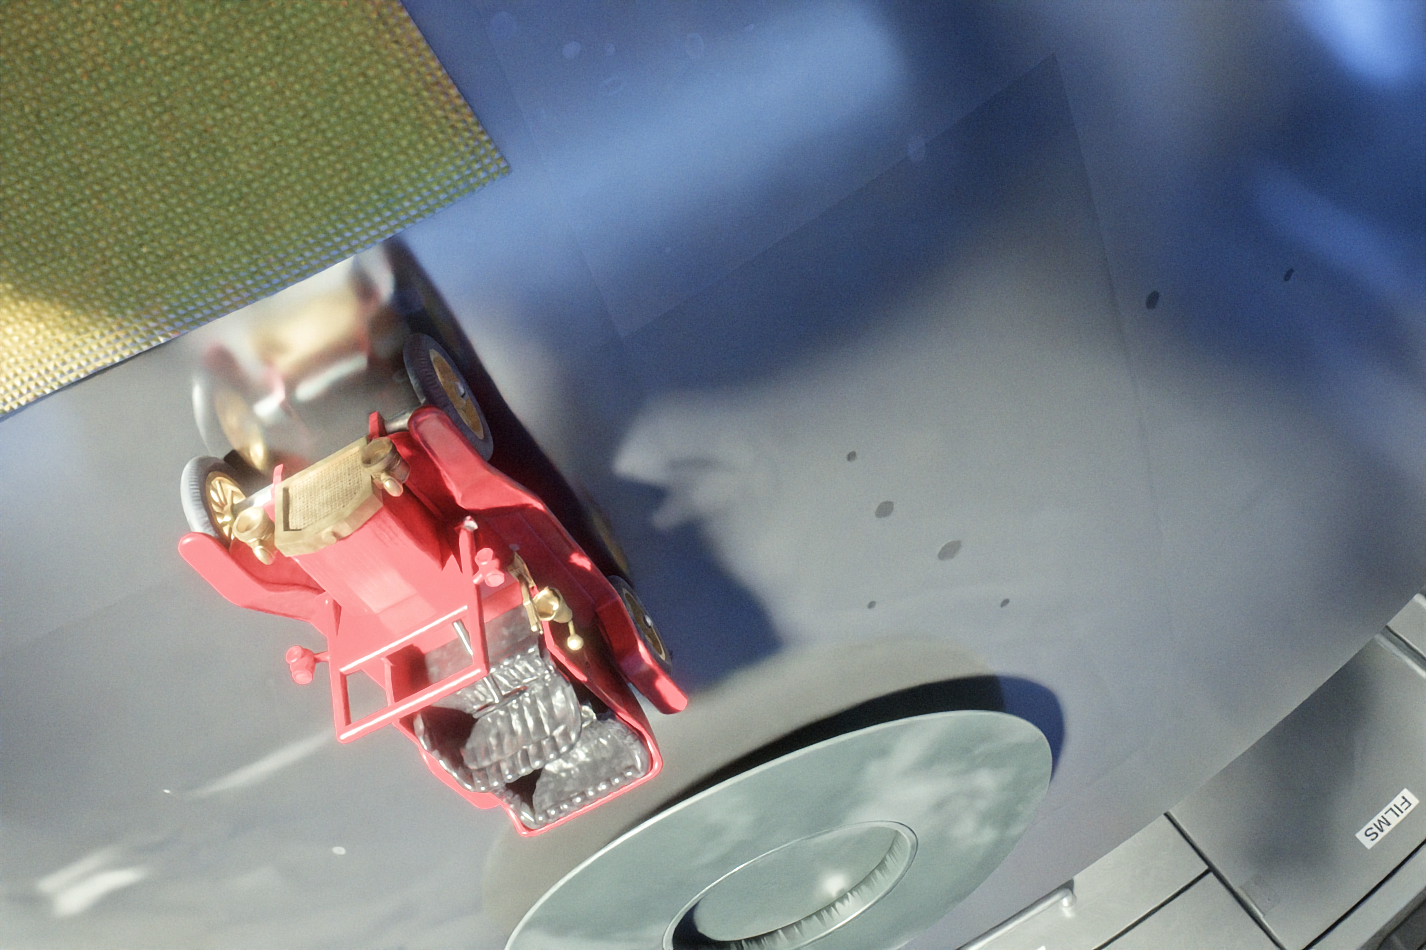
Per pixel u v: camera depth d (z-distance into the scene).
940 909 0.206
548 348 0.142
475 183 0.132
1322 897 0.687
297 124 0.124
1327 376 0.205
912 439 0.166
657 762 0.127
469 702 0.123
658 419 0.150
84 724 0.139
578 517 0.151
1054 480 0.181
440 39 0.128
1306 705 0.911
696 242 0.144
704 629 0.165
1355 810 0.756
